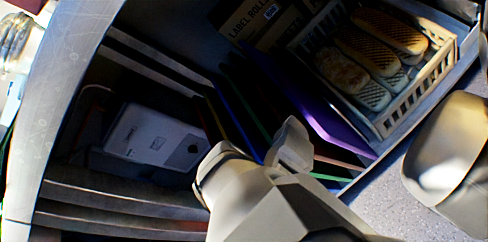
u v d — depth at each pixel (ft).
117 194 0.990
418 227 2.026
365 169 1.843
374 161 1.879
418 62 1.764
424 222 2.001
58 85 0.495
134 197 1.049
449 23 1.514
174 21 2.855
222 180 0.432
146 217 1.305
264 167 0.357
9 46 0.598
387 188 2.388
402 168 0.613
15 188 0.617
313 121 1.331
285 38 2.645
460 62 1.551
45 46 0.425
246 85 2.093
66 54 0.460
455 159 0.381
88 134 3.414
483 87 1.897
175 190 1.284
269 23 2.513
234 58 2.049
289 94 1.511
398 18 1.844
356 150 1.523
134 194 1.062
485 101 0.379
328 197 0.220
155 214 1.178
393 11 1.795
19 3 0.851
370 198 2.484
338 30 2.242
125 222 1.179
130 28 2.689
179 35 3.008
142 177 4.081
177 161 3.257
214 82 2.136
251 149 1.583
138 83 2.809
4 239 0.741
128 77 2.829
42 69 0.453
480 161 0.332
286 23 2.520
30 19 0.659
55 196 0.838
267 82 2.017
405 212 2.171
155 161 3.117
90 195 0.913
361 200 2.547
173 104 3.060
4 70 0.663
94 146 3.430
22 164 0.578
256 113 1.688
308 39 2.481
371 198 2.476
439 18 1.584
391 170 2.420
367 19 2.001
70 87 0.513
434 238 1.875
